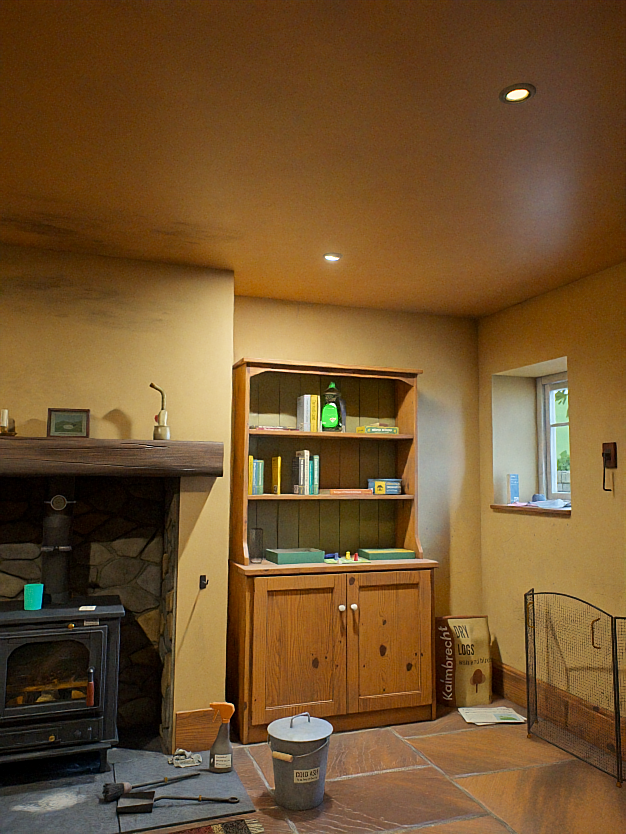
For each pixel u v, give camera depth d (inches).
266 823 93.52
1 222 104.31
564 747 121.10
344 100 69.64
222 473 117.44
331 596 127.76
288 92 68.30
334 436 138.97
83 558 127.85
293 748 97.18
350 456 148.65
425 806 98.73
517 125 74.35
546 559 137.04
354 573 129.44
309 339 149.06
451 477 158.22
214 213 99.65
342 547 146.15
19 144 79.73
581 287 130.53
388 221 102.15
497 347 156.22
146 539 131.76
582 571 127.22
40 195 94.06
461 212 98.53
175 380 121.79
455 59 62.80
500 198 93.57
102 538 129.16
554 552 134.83
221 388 124.54
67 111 72.38
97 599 120.61
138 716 128.69
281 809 97.70
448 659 141.98
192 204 96.46
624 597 117.35
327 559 136.51
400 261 120.93
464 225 103.57
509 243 111.36
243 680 122.05
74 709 106.12
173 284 123.19
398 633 131.78
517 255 117.30
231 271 127.16
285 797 97.79
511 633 147.08
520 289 138.29
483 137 76.97
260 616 122.50
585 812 97.82
